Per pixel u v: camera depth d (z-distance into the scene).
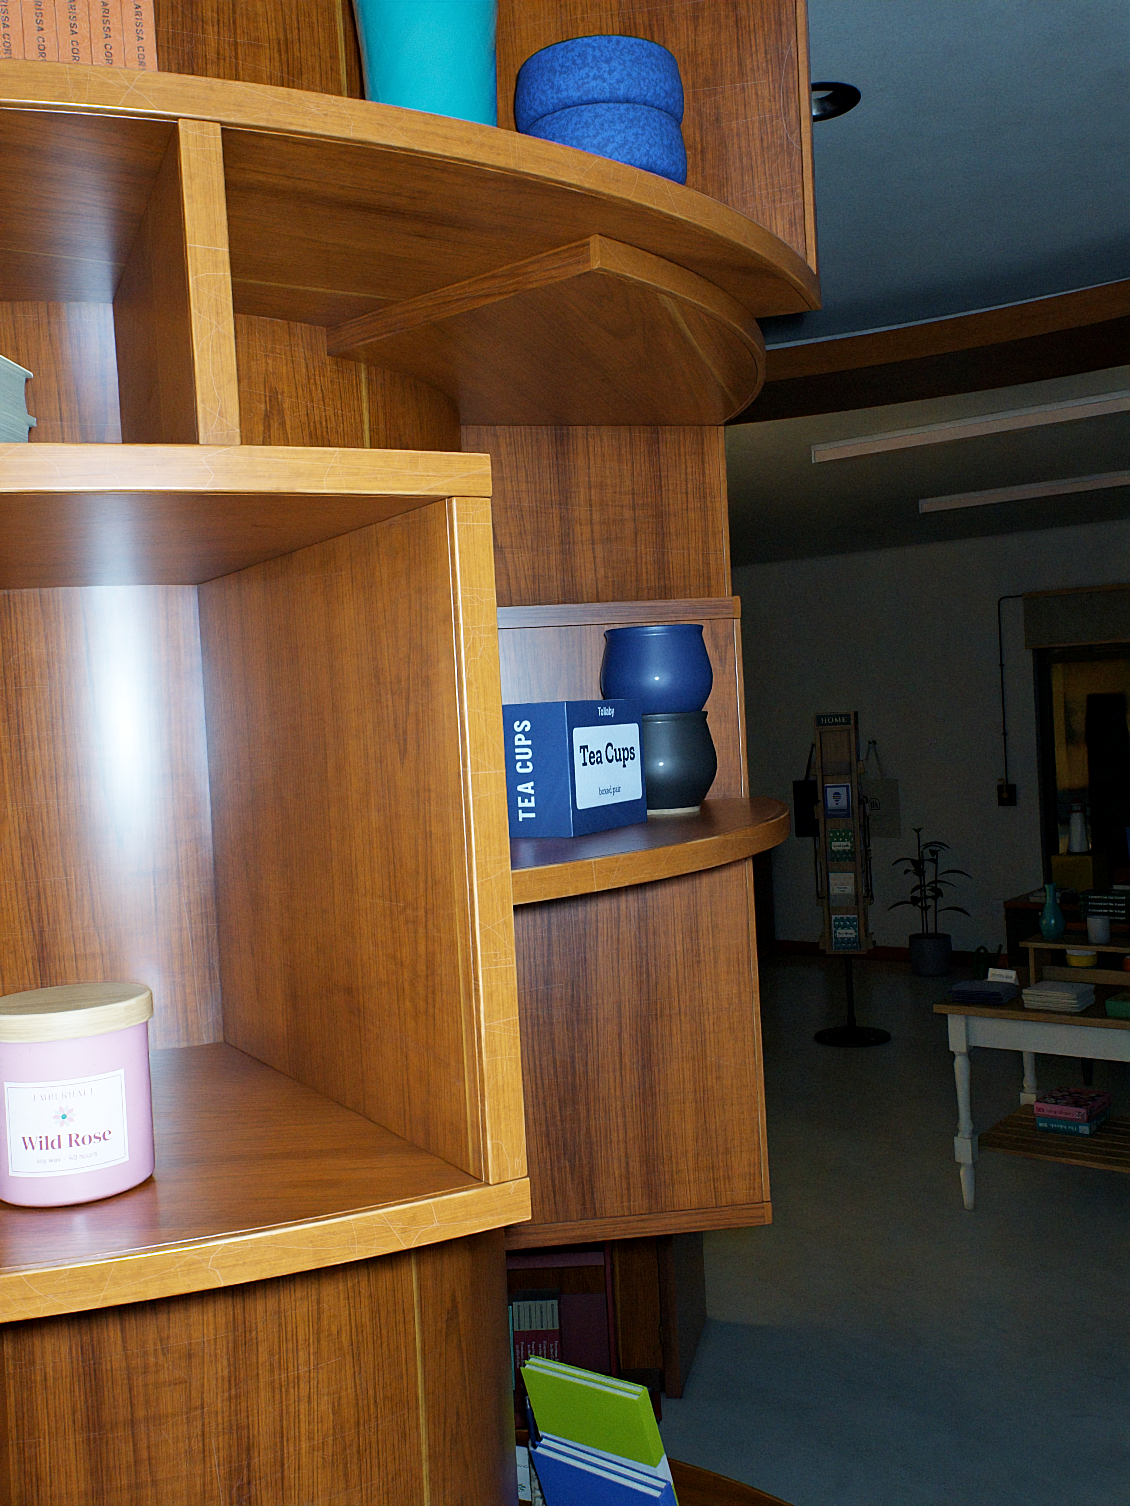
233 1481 1.052
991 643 9.547
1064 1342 4.128
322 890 0.863
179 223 0.734
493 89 0.942
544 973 1.385
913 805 9.934
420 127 0.772
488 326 1.047
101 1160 0.703
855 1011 8.538
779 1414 3.793
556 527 1.419
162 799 1.031
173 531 0.759
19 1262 0.630
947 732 9.761
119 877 1.022
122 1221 0.675
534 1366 1.838
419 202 0.850
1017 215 3.108
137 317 0.902
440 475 0.683
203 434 0.722
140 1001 0.722
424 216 0.874
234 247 0.913
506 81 1.176
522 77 1.041
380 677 0.771
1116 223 3.204
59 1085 0.695
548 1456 1.619
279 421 1.076
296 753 0.887
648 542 1.445
